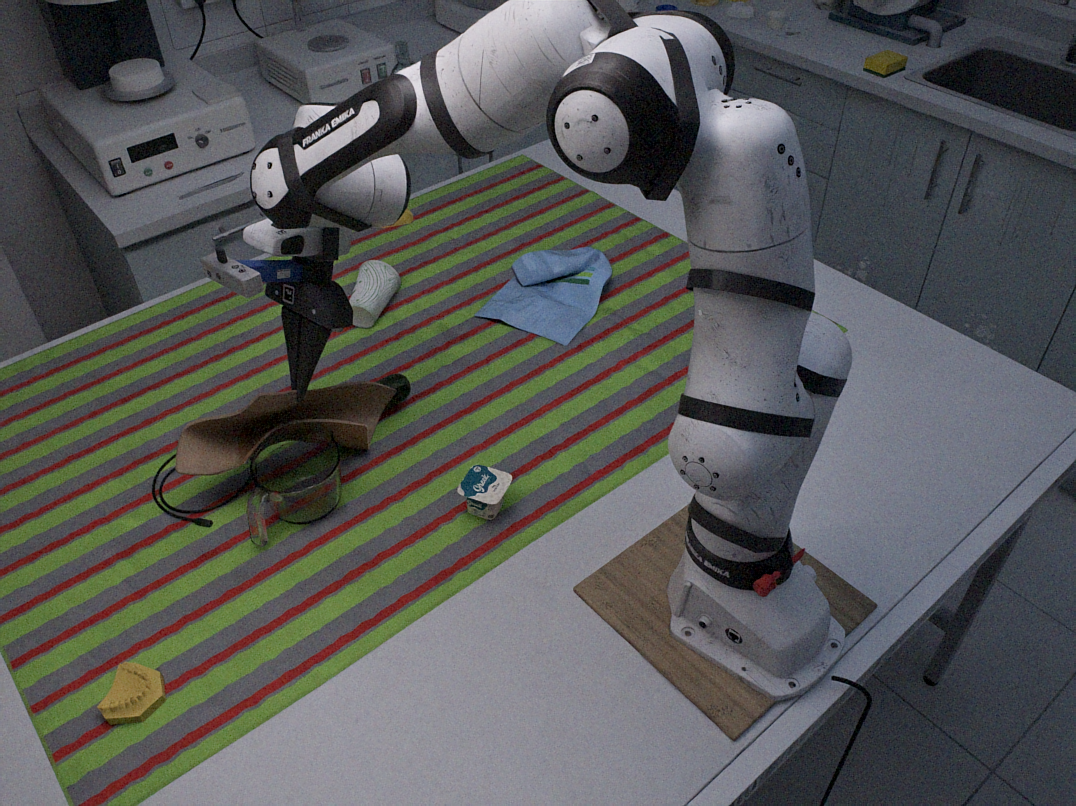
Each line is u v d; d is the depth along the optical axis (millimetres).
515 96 786
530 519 1233
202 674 1063
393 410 1407
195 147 1844
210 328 1580
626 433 1355
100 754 989
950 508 1229
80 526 1241
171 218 1754
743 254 750
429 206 1882
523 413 1394
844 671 1049
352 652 1082
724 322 795
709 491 831
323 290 1098
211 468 1207
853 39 2367
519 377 1459
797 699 1027
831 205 2458
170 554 1201
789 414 816
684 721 1005
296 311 1128
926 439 1330
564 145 720
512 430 1366
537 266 1618
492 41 771
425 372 1474
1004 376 1433
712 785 952
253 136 1918
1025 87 2290
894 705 1899
